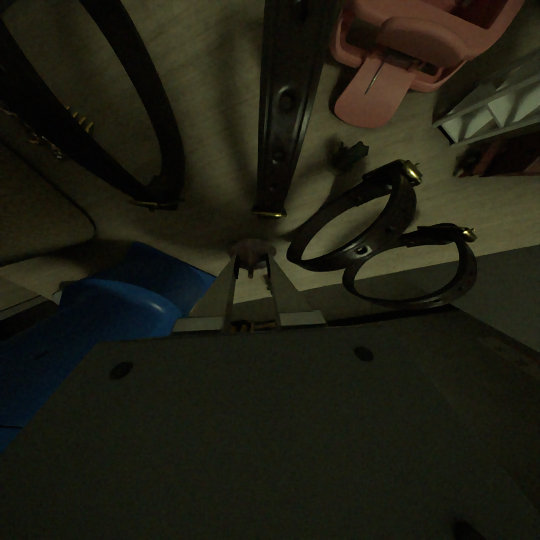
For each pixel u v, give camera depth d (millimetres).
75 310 120
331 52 90
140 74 92
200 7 88
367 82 94
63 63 101
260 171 72
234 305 1473
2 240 107
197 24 92
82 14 90
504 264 274
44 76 105
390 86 95
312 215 165
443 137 124
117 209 162
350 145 127
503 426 753
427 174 140
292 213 164
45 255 201
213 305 95
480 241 183
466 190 148
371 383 50
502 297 296
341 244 187
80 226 154
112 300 135
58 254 200
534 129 120
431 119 117
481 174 136
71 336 102
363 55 89
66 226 142
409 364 55
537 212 161
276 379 51
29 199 124
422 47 68
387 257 199
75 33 94
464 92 108
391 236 78
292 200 155
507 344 1033
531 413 763
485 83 102
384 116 109
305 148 129
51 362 88
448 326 1245
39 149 130
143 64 88
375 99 101
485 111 110
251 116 117
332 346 60
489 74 103
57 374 87
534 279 246
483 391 875
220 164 136
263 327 1574
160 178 120
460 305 385
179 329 79
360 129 121
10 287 262
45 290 245
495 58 99
